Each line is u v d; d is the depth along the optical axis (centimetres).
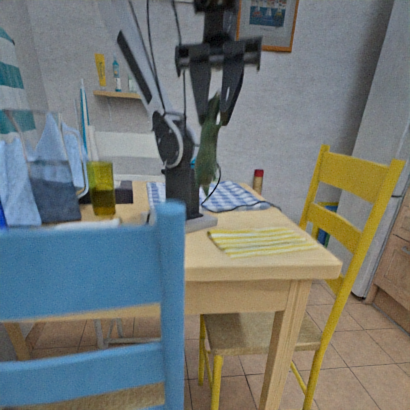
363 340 181.9
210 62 46.9
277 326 70.2
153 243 28.5
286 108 231.1
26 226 62.6
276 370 75.4
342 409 138.0
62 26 190.1
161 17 194.3
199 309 62.1
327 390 147.2
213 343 90.2
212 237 63.2
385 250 195.6
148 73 57.6
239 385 147.2
